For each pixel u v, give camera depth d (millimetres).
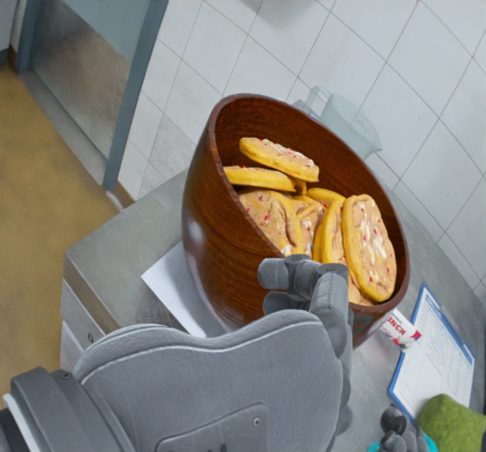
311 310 151
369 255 357
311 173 392
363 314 311
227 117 445
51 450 70
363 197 394
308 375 123
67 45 1708
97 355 102
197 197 351
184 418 101
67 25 1662
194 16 1173
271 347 121
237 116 463
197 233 352
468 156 863
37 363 1089
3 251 1245
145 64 1340
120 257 417
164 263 442
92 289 376
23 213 1396
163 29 1254
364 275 343
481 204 877
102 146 1797
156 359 104
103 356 102
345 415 192
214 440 105
